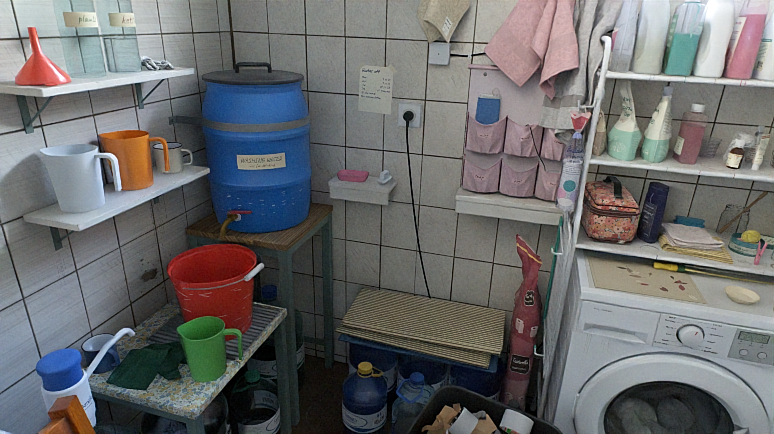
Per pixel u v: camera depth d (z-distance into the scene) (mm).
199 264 1655
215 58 1838
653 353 1367
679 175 1633
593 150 1501
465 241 1940
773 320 1241
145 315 1664
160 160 1519
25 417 1284
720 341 1286
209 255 1667
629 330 1367
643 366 1348
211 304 1471
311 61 1855
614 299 1328
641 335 1351
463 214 1901
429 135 1827
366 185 1845
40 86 1072
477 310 1959
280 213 1731
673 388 1748
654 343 1339
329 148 1964
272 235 1736
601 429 1467
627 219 1456
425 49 1720
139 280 1615
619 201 1458
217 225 1801
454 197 1887
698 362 1307
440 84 1749
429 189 1904
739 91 1500
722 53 1286
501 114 1720
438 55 1688
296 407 1955
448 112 1777
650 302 1304
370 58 1787
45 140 1235
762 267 1393
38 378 1305
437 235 1966
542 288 1918
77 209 1219
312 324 2317
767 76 1283
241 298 1526
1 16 1094
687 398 1746
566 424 1523
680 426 1603
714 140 1567
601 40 1465
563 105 1540
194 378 1379
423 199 1926
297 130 1678
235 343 1554
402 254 2043
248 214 1699
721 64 1295
